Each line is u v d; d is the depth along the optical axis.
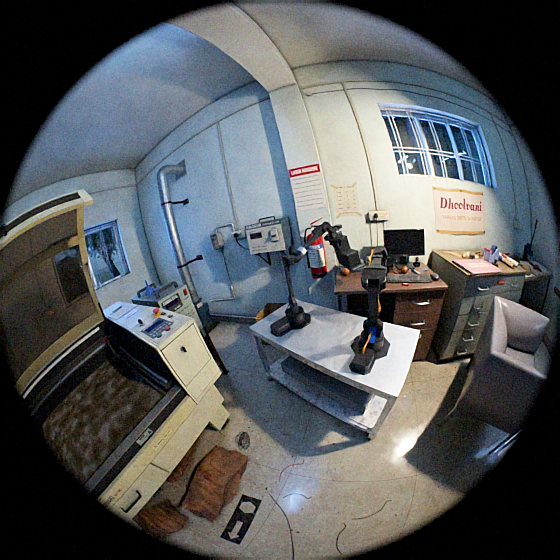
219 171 1.696
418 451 0.475
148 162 1.963
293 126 1.199
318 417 1.008
